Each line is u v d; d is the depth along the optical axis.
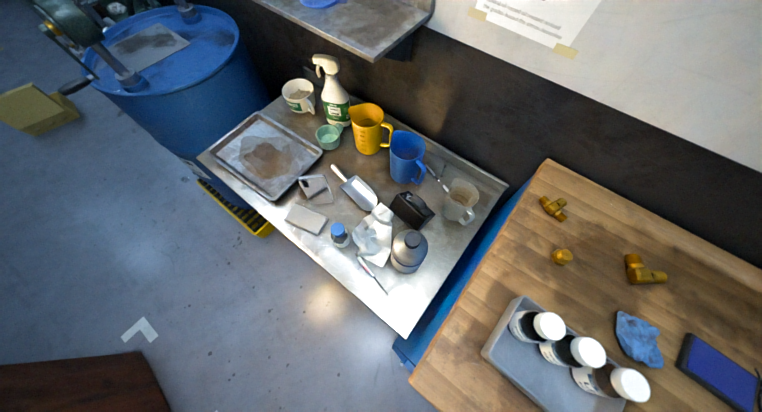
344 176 0.875
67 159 2.038
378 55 0.542
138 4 1.587
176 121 0.985
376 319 1.520
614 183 0.635
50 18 0.672
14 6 3.035
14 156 2.050
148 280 1.618
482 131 0.778
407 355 0.709
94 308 1.543
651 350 0.447
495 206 0.996
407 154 0.899
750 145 0.439
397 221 0.831
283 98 1.084
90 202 1.866
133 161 2.030
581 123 0.585
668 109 0.473
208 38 1.044
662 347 0.480
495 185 0.865
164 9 1.109
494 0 0.521
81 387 1.030
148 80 0.929
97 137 2.140
